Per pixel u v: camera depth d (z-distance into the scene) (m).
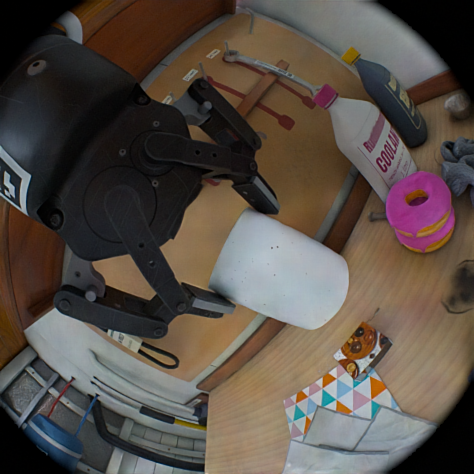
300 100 0.232
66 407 0.327
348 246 0.284
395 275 0.155
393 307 0.136
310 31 0.165
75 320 0.346
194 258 0.294
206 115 0.074
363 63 0.112
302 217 0.284
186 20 0.133
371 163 0.165
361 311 0.184
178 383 0.404
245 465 0.108
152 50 0.162
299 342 0.264
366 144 0.151
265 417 0.186
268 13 0.152
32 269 0.189
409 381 0.059
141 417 0.524
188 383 0.403
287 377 0.226
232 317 0.325
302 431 0.115
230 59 0.195
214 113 0.073
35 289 0.205
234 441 0.175
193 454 0.468
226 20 0.173
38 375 0.331
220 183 0.268
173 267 0.297
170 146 0.054
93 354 0.368
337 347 0.185
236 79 0.221
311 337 0.246
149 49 0.155
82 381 0.452
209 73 0.215
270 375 0.264
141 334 0.065
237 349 0.357
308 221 0.286
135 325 0.063
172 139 0.054
